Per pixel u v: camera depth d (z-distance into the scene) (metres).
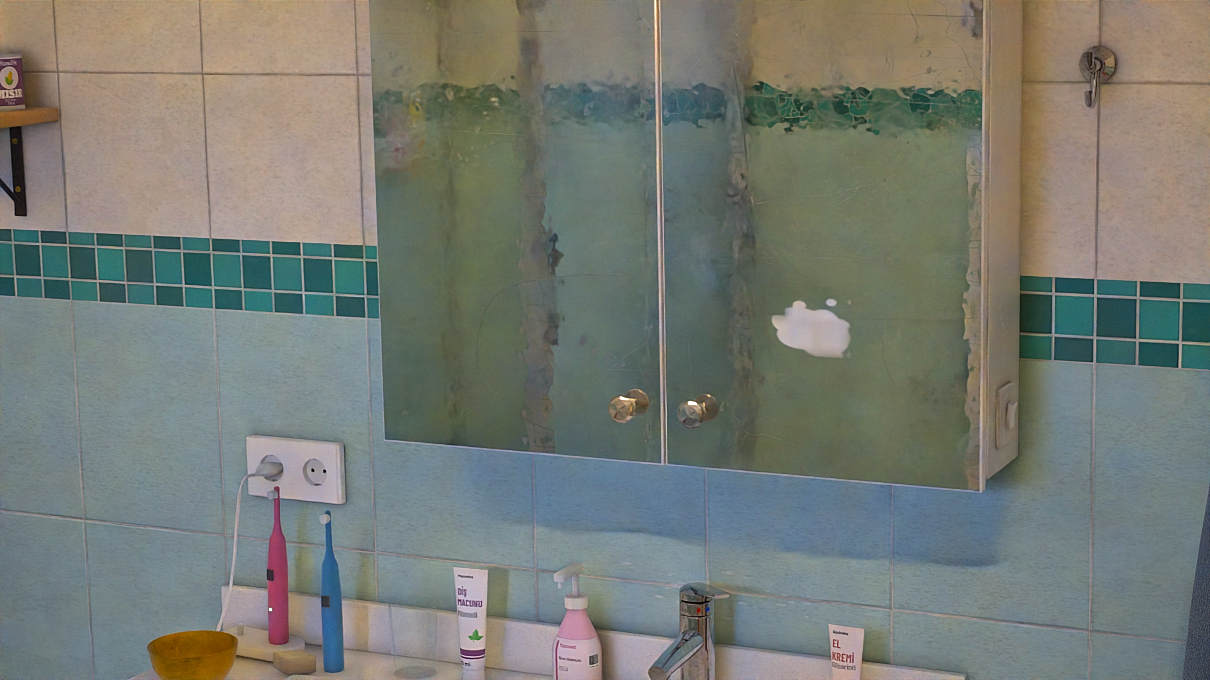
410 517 3.217
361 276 3.188
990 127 2.640
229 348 3.302
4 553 3.542
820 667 2.966
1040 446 2.813
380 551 3.247
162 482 3.391
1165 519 2.761
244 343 3.289
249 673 3.180
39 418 3.470
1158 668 2.794
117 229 3.352
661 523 3.051
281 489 3.285
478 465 3.156
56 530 3.491
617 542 3.083
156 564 3.420
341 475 3.241
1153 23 2.674
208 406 3.334
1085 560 2.811
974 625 2.886
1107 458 2.779
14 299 3.454
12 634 3.561
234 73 3.223
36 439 3.479
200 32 3.237
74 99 3.348
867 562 2.934
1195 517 2.745
